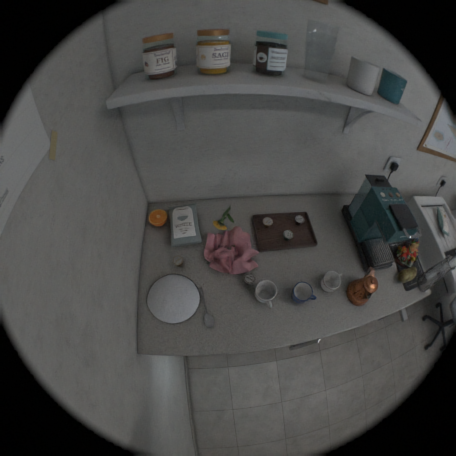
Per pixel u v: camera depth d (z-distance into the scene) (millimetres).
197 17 352
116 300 491
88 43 278
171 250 757
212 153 723
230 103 578
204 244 775
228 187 861
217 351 564
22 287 181
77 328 294
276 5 327
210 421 1014
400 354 1190
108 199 502
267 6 332
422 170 828
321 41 408
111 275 486
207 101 566
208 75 391
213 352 562
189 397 1079
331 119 630
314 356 1294
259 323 617
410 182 904
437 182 909
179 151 700
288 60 468
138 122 586
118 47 377
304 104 588
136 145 653
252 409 1076
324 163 793
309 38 405
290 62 473
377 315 607
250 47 437
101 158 456
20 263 185
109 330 417
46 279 240
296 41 417
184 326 606
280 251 764
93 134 403
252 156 748
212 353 560
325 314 627
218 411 1065
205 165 761
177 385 918
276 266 730
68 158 314
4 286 145
